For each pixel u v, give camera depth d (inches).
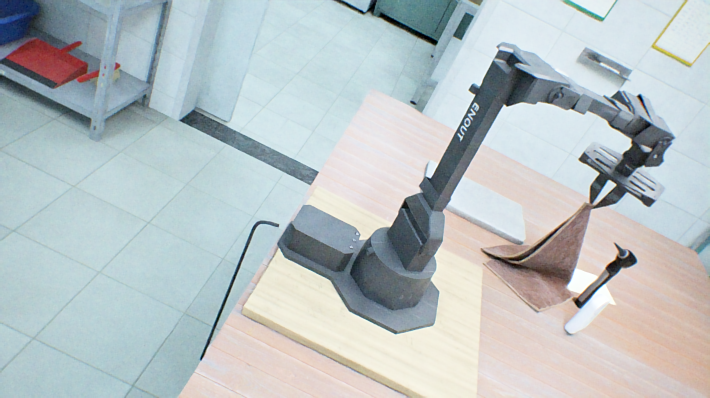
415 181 53.16
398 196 49.74
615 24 78.26
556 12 79.16
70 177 80.10
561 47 81.33
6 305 61.12
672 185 87.90
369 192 48.31
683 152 84.97
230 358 29.72
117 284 69.06
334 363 32.25
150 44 95.69
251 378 29.28
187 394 27.16
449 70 86.53
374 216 44.44
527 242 52.63
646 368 44.37
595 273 53.23
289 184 100.61
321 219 37.69
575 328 43.10
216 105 106.52
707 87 79.69
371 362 32.48
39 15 97.62
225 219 86.39
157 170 89.02
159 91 99.98
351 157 51.82
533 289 45.81
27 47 91.43
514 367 38.19
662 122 35.49
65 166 81.43
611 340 45.47
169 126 99.72
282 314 32.62
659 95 81.66
